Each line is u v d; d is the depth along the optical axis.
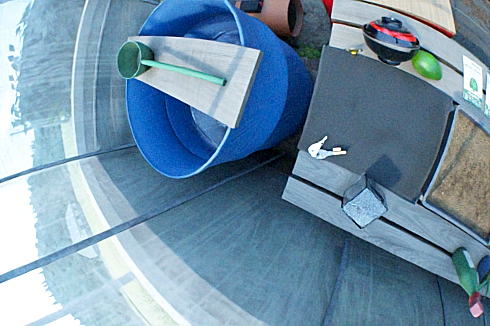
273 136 0.623
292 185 0.497
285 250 0.552
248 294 0.391
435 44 0.175
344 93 0.357
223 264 0.465
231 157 0.541
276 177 1.034
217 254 0.493
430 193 0.251
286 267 0.488
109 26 0.514
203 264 0.450
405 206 0.322
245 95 0.307
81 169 0.651
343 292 0.409
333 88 0.369
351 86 0.343
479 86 0.115
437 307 0.250
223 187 0.829
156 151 0.644
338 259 0.455
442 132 0.224
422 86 0.238
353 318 0.322
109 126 0.760
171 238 0.504
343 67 0.340
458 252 0.198
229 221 0.634
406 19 0.199
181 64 0.374
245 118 0.394
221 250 0.509
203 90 0.355
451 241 0.230
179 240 0.506
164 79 0.421
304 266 0.498
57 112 0.655
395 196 0.336
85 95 0.587
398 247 0.342
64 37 0.482
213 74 0.331
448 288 0.306
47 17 0.302
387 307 0.333
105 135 0.758
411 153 0.293
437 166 0.222
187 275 0.406
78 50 0.452
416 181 0.288
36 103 0.518
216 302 0.355
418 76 0.237
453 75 0.170
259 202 0.778
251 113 0.401
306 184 0.474
